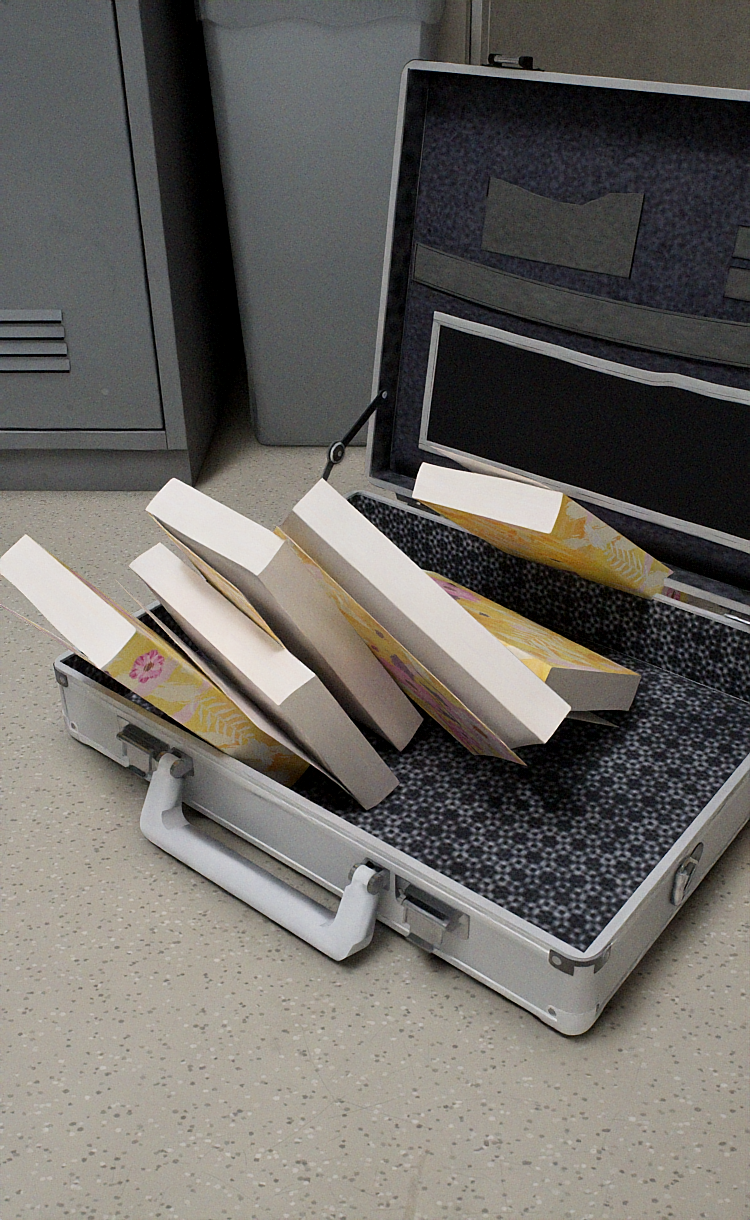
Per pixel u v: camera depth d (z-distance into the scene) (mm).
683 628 864
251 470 1217
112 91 969
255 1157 569
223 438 1287
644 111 815
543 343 901
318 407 1234
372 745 815
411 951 675
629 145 829
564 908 686
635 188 835
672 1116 583
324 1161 566
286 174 1097
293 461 1234
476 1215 542
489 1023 632
